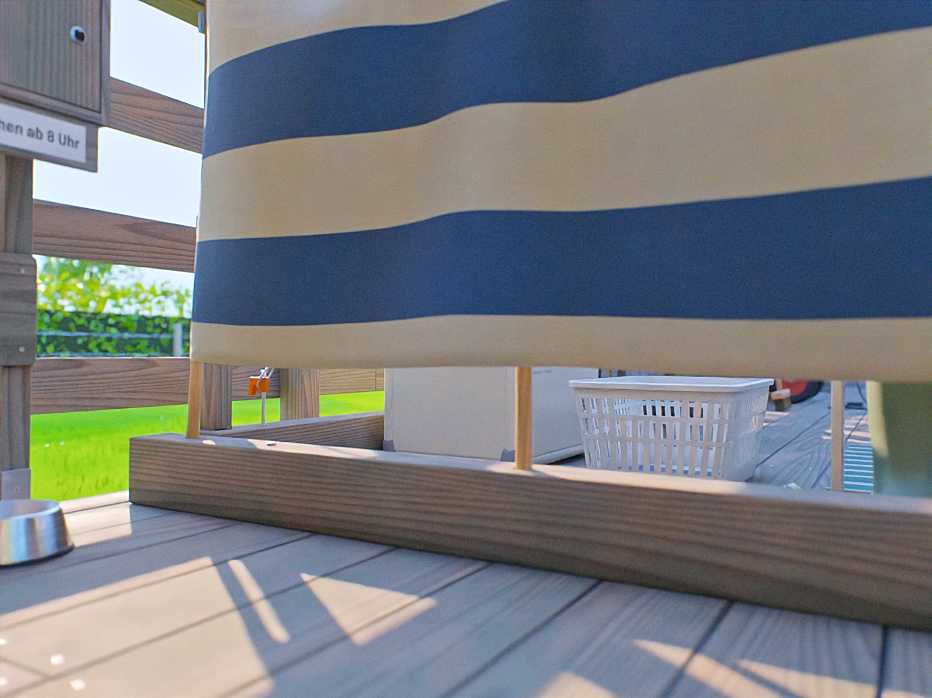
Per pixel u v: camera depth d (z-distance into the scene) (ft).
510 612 2.679
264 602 2.769
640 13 2.955
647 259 3.143
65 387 4.567
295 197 3.763
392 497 3.571
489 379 5.515
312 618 2.608
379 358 3.634
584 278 3.340
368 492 3.640
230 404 4.977
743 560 2.793
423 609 2.703
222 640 2.404
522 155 3.323
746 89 2.694
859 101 2.508
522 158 3.323
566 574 3.144
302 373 6.026
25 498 3.904
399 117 3.642
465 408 5.611
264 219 3.852
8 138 3.264
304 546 3.563
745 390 4.708
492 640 2.418
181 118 5.291
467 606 2.739
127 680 2.108
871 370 2.656
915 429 3.259
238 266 4.013
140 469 4.462
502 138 3.324
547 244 3.347
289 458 3.890
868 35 2.473
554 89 3.319
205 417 4.913
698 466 5.970
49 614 2.636
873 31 2.467
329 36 3.529
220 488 4.134
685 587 2.895
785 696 2.042
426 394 5.781
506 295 3.322
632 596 2.868
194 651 2.314
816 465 6.305
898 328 2.578
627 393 4.829
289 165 3.734
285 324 3.930
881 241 2.545
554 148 3.332
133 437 4.509
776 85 2.630
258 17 3.831
